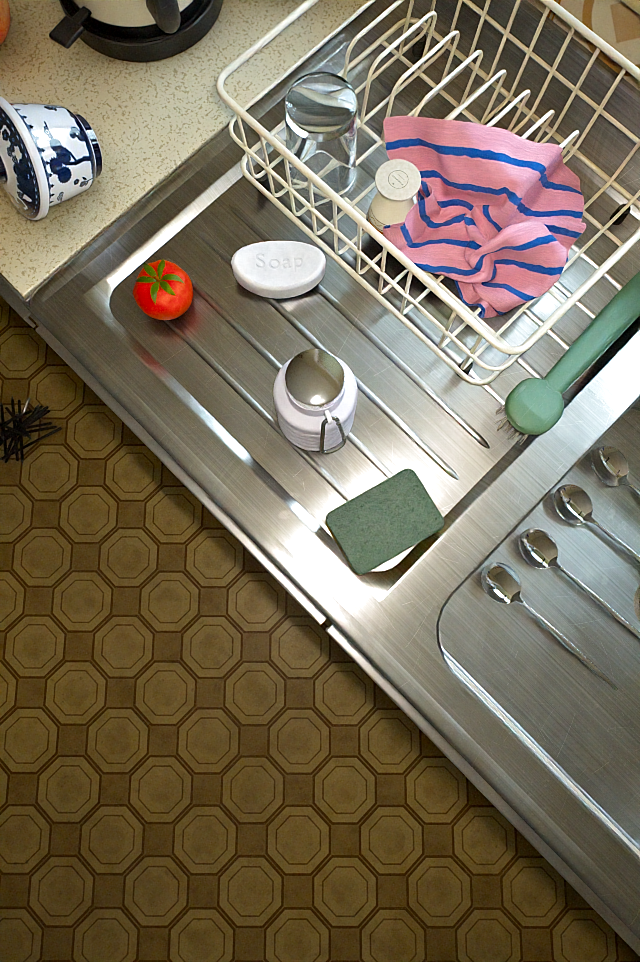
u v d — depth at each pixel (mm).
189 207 621
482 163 533
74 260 608
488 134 527
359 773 1363
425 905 1316
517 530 731
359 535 534
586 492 739
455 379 596
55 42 654
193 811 1348
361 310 608
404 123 562
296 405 484
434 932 1307
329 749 1372
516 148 527
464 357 600
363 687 1396
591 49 604
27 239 612
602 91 619
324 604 549
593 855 514
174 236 622
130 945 1300
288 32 657
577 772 682
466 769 567
